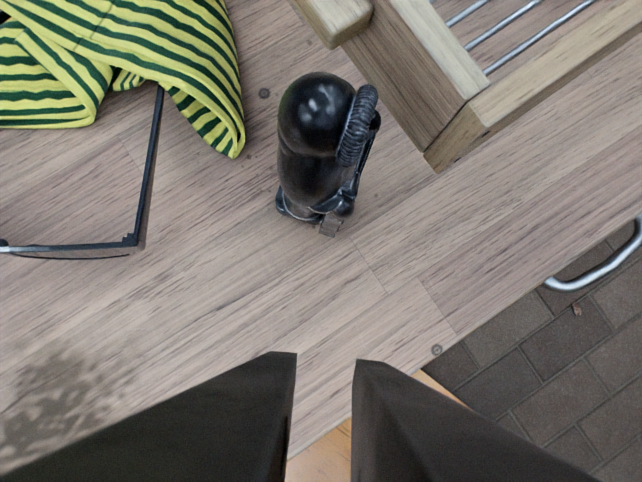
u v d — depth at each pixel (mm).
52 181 351
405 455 59
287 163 227
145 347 340
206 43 338
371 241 357
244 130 345
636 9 236
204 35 340
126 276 346
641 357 1271
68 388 334
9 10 350
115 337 340
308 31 376
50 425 331
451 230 361
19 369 334
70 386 334
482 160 369
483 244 361
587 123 377
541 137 374
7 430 328
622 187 372
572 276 1289
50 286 342
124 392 336
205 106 352
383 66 273
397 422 67
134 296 344
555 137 375
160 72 327
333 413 341
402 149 367
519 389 1245
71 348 338
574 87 381
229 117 336
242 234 353
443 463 52
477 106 225
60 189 351
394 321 351
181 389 338
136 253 348
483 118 225
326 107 198
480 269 359
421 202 363
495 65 286
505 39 383
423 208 362
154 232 350
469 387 1240
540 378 1254
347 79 372
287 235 355
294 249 354
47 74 353
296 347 345
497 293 357
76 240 347
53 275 343
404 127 295
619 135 377
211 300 346
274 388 82
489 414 1234
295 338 346
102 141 357
